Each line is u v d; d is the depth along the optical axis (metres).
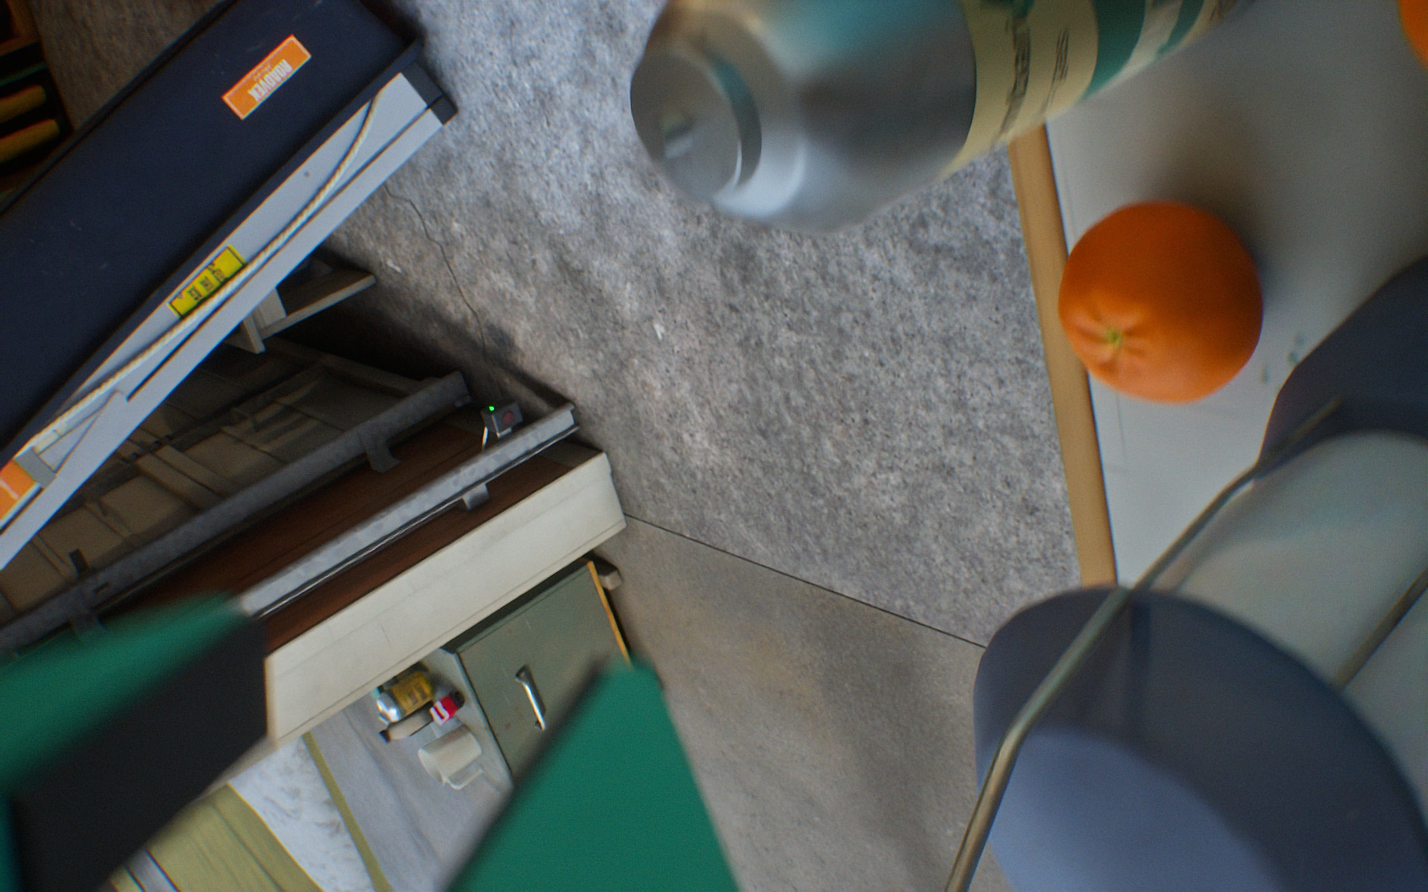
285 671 2.361
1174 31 0.341
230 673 0.101
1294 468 0.316
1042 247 0.484
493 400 2.987
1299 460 0.323
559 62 2.194
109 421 2.205
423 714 2.967
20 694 0.087
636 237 2.271
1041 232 0.481
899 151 0.281
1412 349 0.322
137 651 0.096
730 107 0.269
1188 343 0.397
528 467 2.743
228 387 3.629
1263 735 0.239
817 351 2.058
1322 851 0.235
